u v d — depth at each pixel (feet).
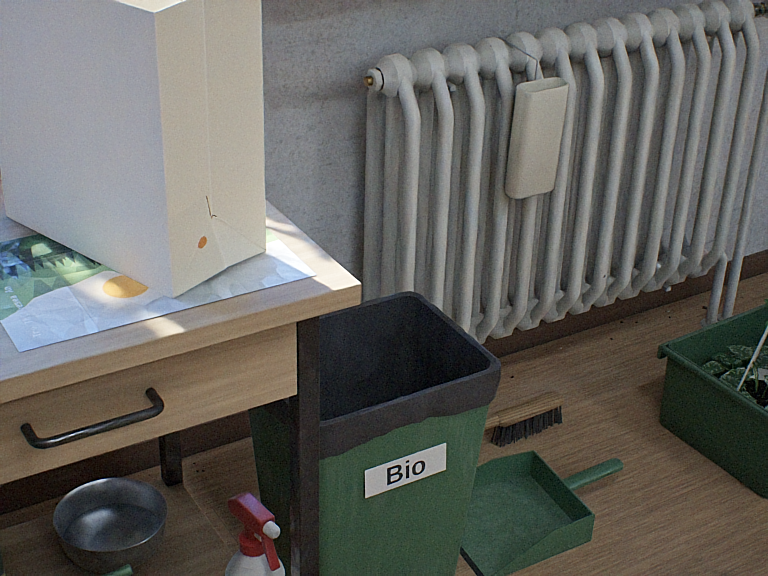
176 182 3.764
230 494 6.983
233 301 3.921
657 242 7.644
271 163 6.678
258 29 3.807
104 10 3.594
